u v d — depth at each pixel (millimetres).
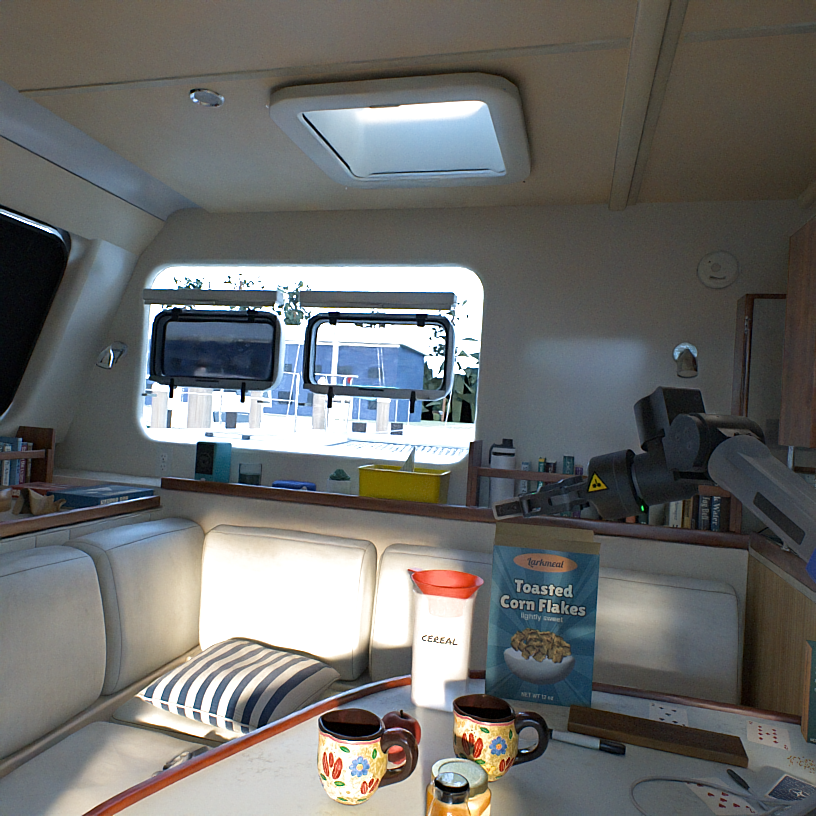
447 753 998
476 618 1804
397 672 1842
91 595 1637
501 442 2178
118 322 2587
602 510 739
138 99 1632
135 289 2571
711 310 2021
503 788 913
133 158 2012
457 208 2241
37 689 1443
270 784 888
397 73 1431
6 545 1637
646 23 1168
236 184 2172
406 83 1412
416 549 1925
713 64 1317
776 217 1981
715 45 1255
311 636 1909
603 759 1009
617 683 1689
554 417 2136
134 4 1254
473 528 1975
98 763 1397
